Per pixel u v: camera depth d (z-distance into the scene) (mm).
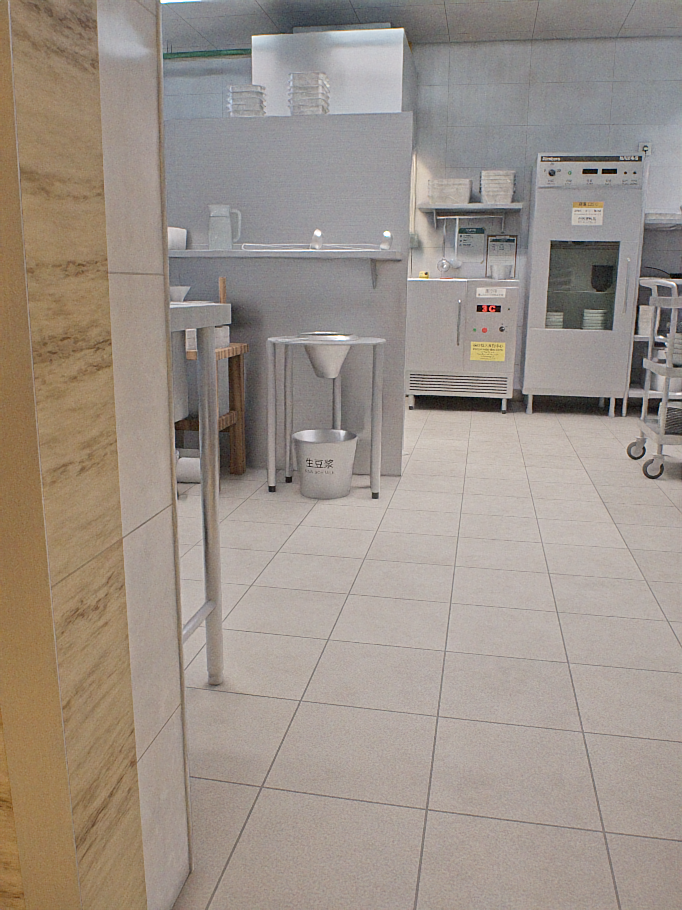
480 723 1554
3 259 649
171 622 1021
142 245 870
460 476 3600
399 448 3557
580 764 1419
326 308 3473
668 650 1876
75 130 713
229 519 2894
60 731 754
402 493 3291
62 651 745
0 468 697
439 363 5331
